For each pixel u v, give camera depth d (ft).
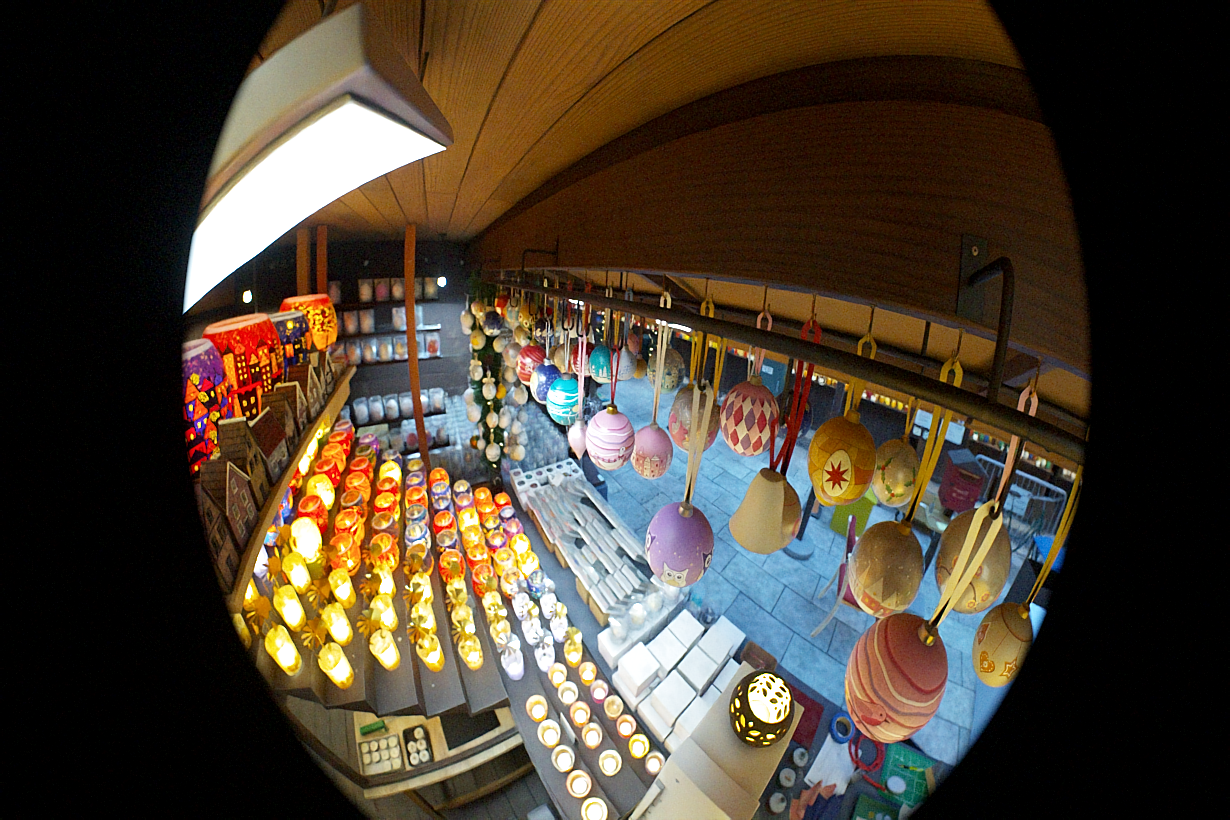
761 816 1.160
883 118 0.496
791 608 6.321
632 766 1.747
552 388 1.467
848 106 0.567
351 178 0.522
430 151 0.809
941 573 0.450
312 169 0.237
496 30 0.664
